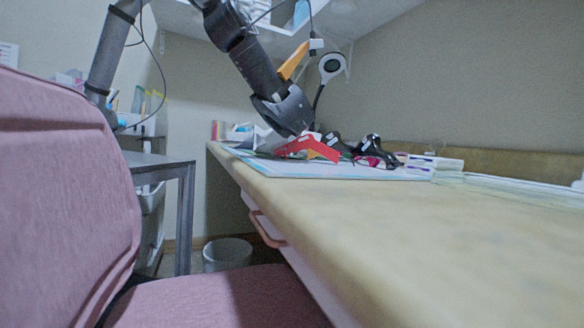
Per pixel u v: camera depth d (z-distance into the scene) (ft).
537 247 0.491
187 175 2.403
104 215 1.196
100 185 1.190
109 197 1.254
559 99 1.544
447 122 2.216
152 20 3.813
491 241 0.500
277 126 1.657
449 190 1.165
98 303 1.072
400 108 2.726
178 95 4.134
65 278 0.846
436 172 1.492
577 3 1.490
